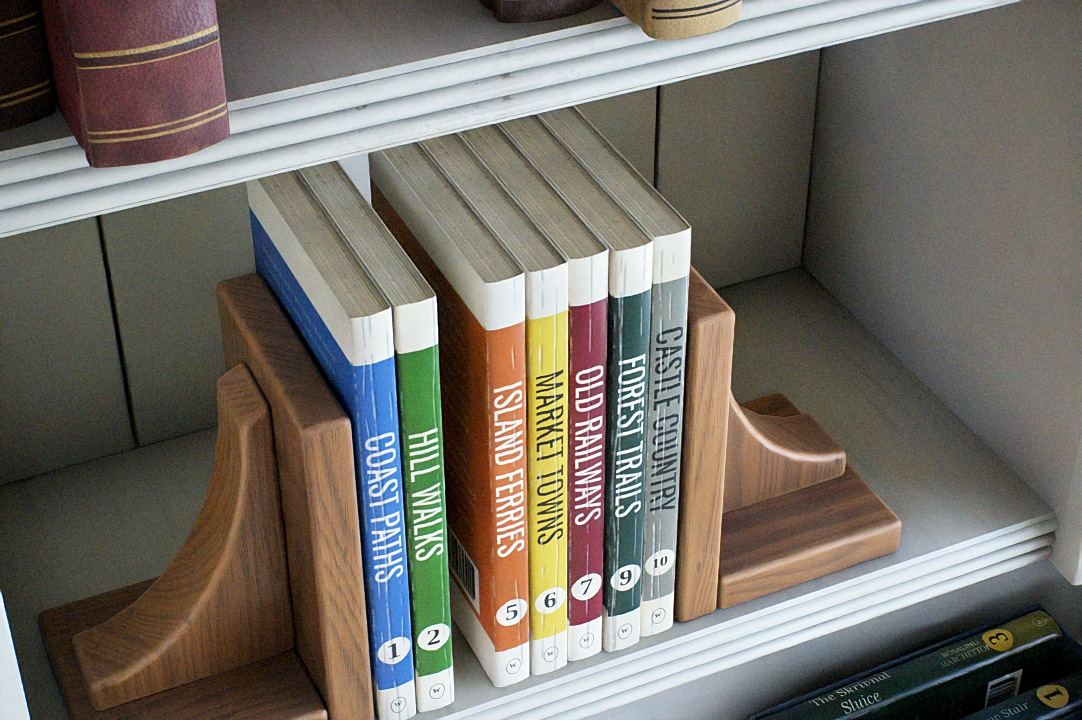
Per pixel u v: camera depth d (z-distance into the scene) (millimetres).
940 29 832
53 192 554
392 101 587
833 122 934
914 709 1177
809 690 1222
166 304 848
